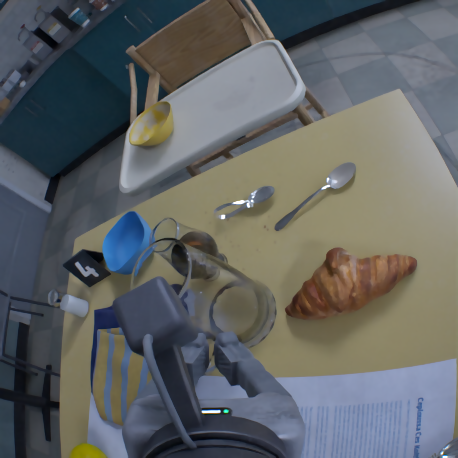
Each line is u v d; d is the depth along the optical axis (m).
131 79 0.905
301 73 1.705
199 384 0.413
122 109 2.253
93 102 2.161
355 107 0.467
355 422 0.288
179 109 0.732
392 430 0.261
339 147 0.454
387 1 1.502
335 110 1.461
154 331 0.114
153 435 0.126
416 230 0.344
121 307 0.120
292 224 0.445
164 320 0.115
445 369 0.259
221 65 0.713
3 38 1.945
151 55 0.908
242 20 0.828
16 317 2.116
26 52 2.134
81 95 2.091
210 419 0.123
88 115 2.256
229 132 0.579
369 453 0.261
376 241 0.369
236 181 0.537
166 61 0.934
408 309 0.314
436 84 1.191
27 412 1.797
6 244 2.250
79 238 0.742
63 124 2.290
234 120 0.604
